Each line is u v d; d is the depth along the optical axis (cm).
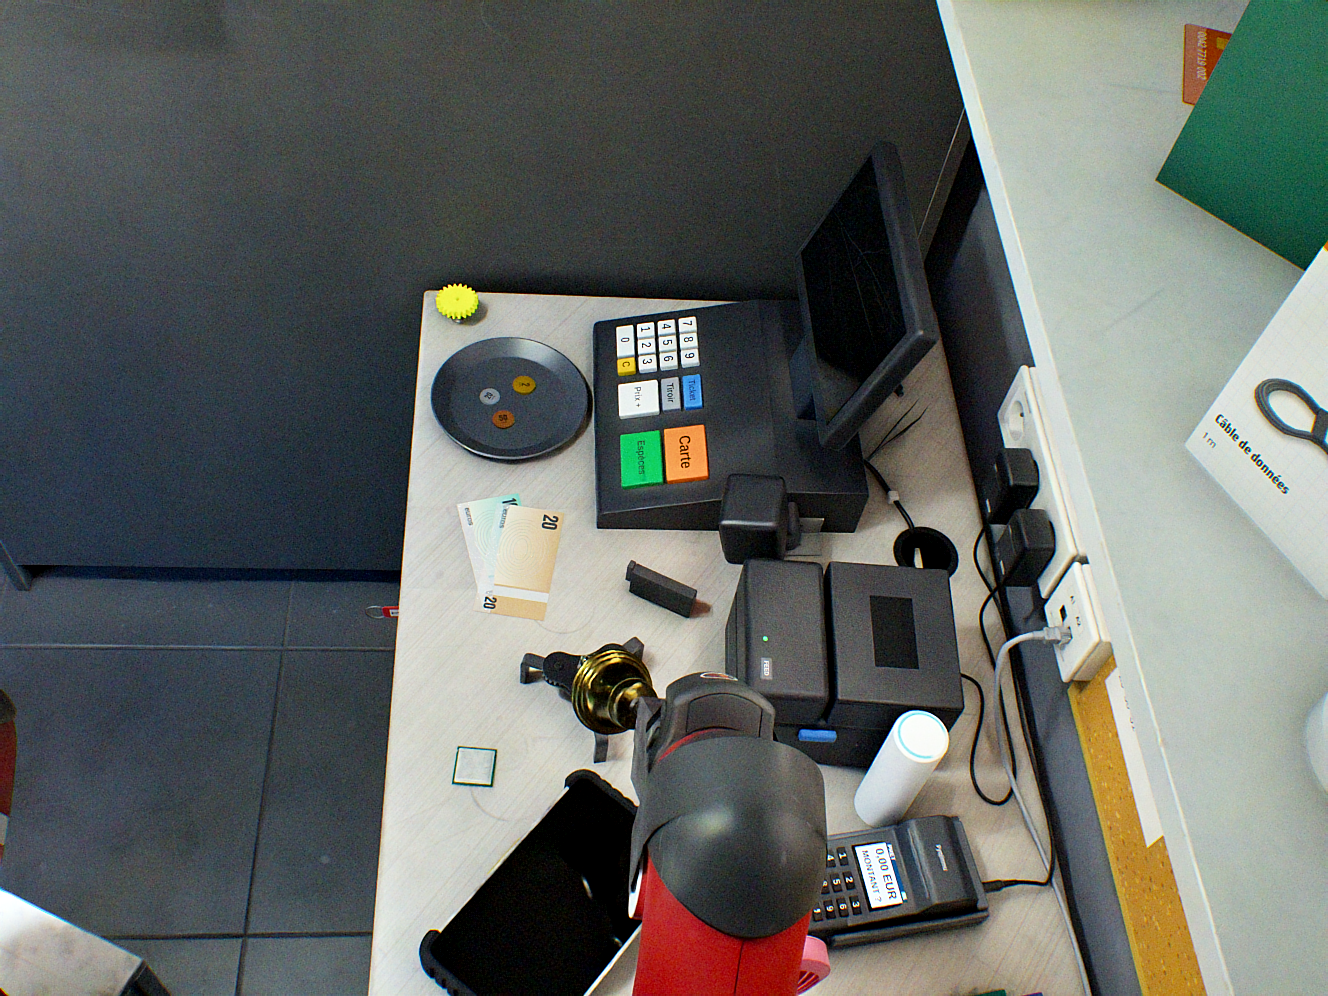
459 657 128.9
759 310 149.9
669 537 139.6
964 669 134.0
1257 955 50.9
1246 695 57.6
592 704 104.0
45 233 148.9
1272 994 50.0
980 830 124.1
